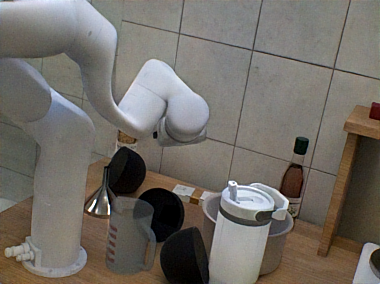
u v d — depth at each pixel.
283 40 1.352
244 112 1.439
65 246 1.046
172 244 1.053
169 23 1.462
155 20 1.476
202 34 1.432
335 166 1.377
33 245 1.054
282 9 1.334
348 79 1.313
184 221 1.326
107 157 1.616
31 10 0.739
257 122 1.432
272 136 1.425
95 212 1.276
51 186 0.996
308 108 1.369
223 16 1.398
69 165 0.985
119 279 1.071
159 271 1.116
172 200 1.201
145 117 0.965
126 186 1.386
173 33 1.465
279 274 1.172
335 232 1.348
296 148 1.288
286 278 1.162
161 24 1.472
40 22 0.747
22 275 1.036
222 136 1.482
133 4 1.491
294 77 1.364
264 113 1.418
